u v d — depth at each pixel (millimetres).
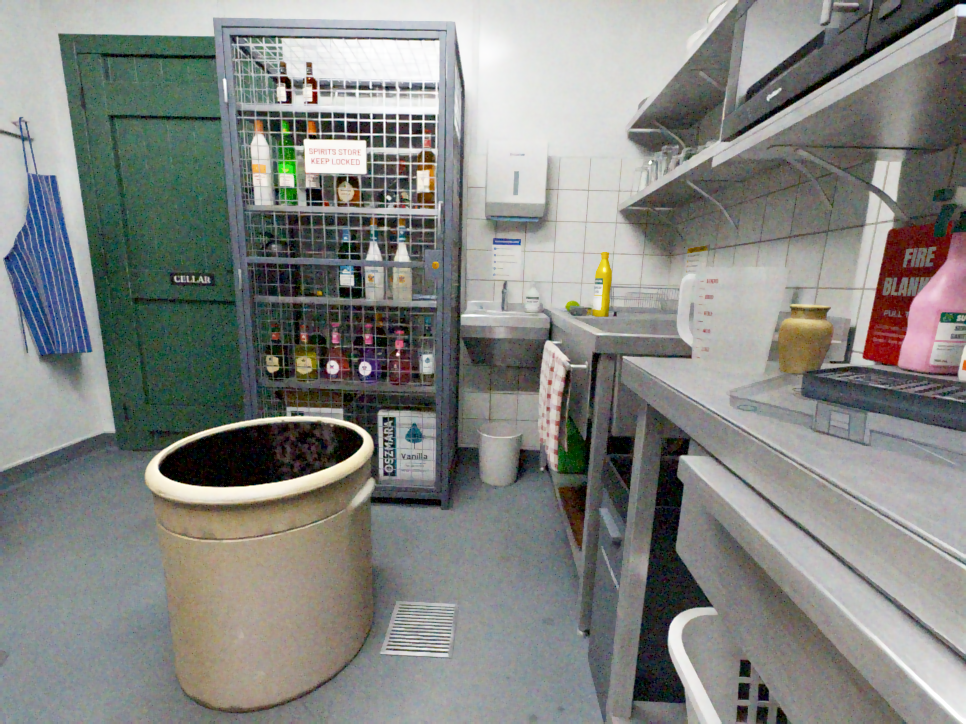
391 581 1477
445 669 1149
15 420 2027
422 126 1791
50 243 2044
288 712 1023
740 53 872
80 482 2098
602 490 1172
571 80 2061
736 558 392
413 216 1786
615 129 2097
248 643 984
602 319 1669
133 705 1028
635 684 913
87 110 2135
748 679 742
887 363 927
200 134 2162
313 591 1030
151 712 1013
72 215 2255
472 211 2185
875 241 1012
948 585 206
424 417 1876
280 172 1741
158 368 2408
